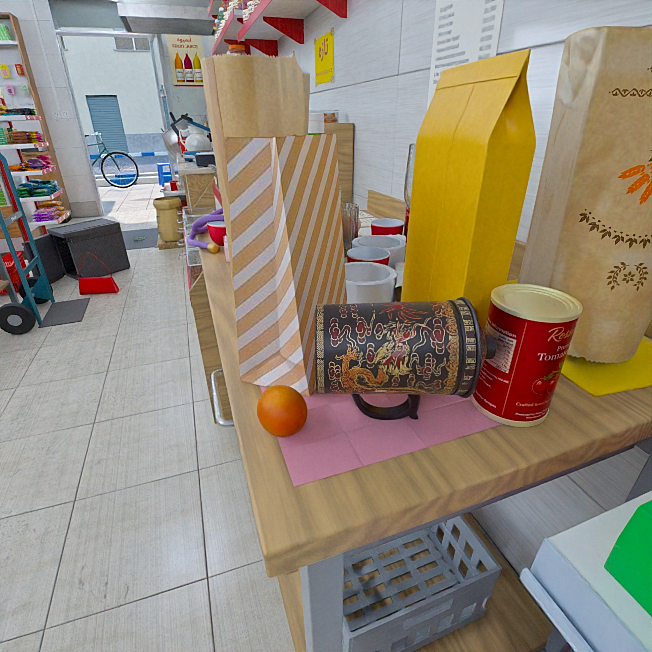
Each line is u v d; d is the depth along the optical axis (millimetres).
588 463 478
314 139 353
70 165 4878
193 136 2631
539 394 337
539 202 430
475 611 735
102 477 1349
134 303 2666
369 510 280
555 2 552
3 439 1509
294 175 325
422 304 313
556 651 700
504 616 759
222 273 723
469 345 289
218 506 1248
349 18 1163
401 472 311
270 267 371
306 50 1556
